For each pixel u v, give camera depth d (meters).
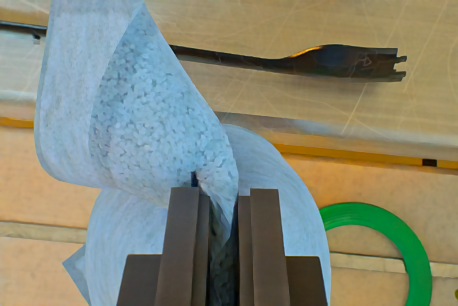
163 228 0.197
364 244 0.429
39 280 0.419
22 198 0.425
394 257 0.427
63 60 0.233
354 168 0.435
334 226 0.422
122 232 0.228
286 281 0.123
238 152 0.261
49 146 0.240
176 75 0.153
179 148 0.148
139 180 0.155
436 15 0.385
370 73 0.347
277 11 0.382
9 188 0.425
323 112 0.375
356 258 0.425
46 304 0.418
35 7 0.377
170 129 0.148
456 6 0.386
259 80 0.376
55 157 0.239
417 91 0.379
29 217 0.424
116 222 0.242
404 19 0.384
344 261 0.425
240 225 0.139
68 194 0.426
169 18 0.379
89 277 0.288
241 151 0.264
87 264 0.292
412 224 0.432
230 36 0.379
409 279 0.422
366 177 0.434
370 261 0.425
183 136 0.148
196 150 0.148
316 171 0.434
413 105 0.378
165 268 0.125
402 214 0.432
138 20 0.155
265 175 0.230
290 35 0.380
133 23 0.154
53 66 0.239
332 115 0.375
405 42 0.382
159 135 0.148
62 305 0.418
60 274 0.420
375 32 0.382
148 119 0.148
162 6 0.380
